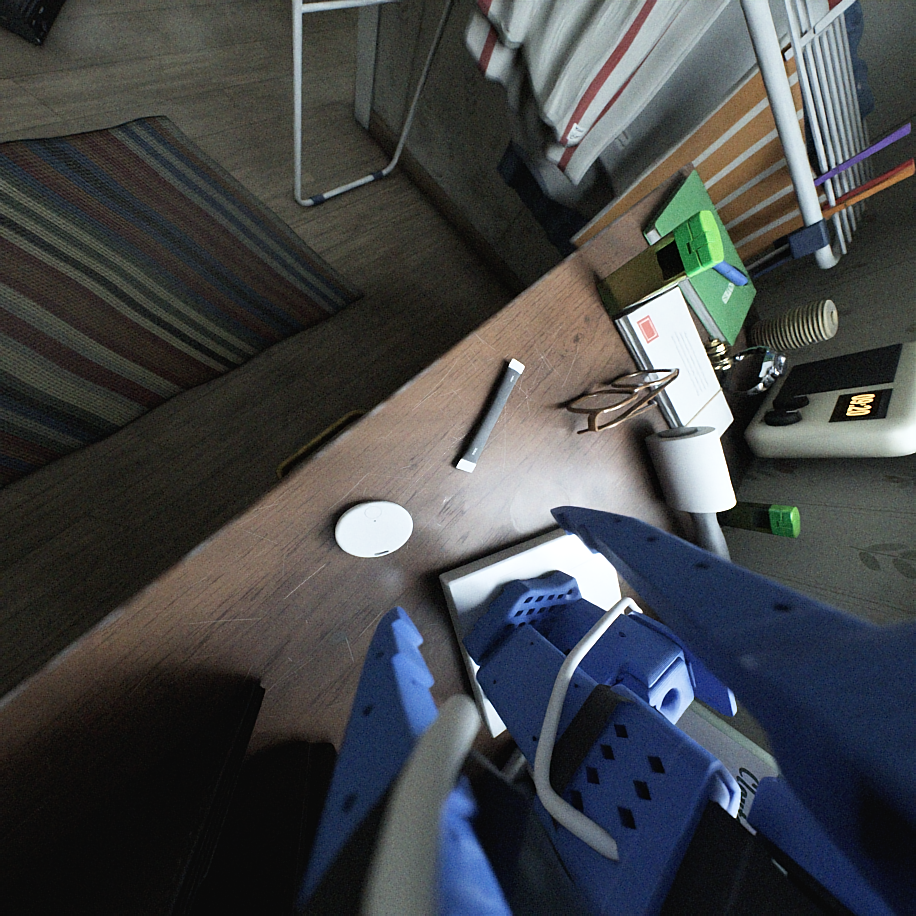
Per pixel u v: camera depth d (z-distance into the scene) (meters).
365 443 0.140
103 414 0.655
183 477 0.729
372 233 0.952
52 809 0.093
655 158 0.496
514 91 0.475
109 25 0.662
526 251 1.054
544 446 0.199
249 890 0.083
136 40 0.683
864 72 0.448
